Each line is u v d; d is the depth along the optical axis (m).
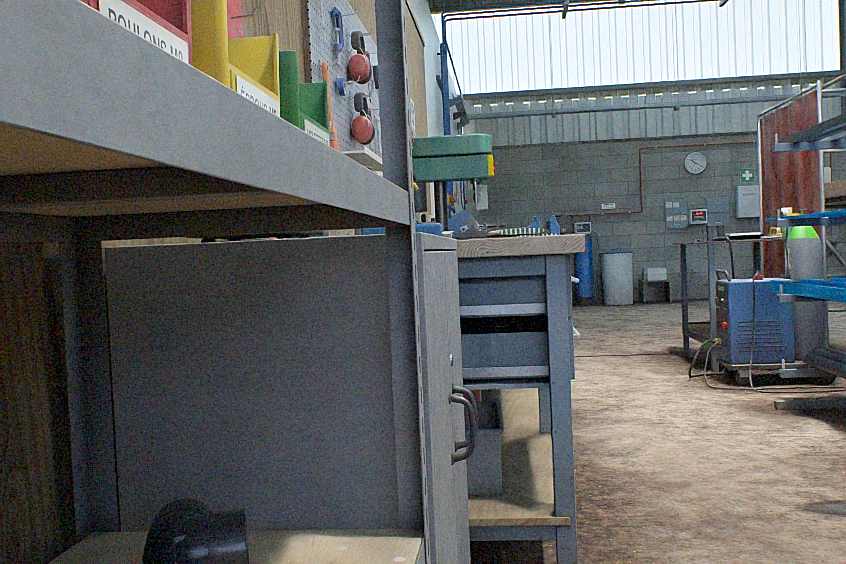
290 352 1.094
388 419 1.084
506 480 2.273
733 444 3.370
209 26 0.568
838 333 6.985
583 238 1.882
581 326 8.597
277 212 1.007
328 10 2.658
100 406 1.042
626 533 2.391
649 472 3.015
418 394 0.964
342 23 2.756
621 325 8.512
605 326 8.483
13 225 0.905
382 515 1.090
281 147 0.415
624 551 2.251
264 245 1.092
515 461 2.472
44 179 0.552
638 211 11.789
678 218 11.753
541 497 2.104
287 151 0.427
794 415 3.864
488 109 12.293
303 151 0.461
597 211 11.894
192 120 0.297
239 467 1.107
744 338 4.697
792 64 11.835
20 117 0.191
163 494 1.119
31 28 0.197
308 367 1.092
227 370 1.104
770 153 5.992
